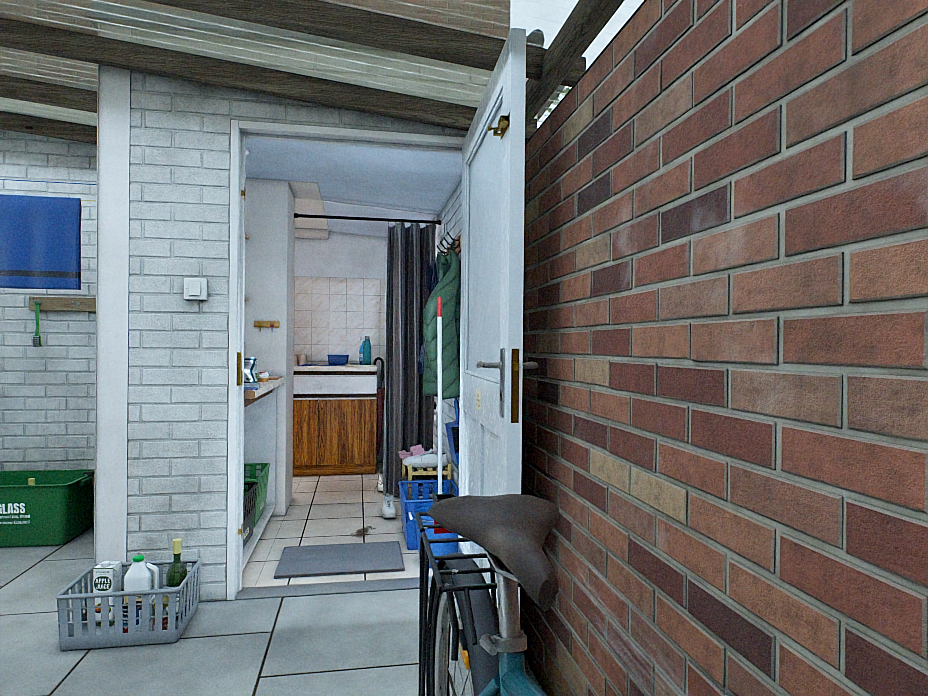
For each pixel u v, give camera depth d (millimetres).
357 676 1896
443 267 3275
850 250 707
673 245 1102
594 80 1477
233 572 2449
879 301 667
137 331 2385
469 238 2499
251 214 3617
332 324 5271
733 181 930
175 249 2405
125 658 1990
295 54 2485
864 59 685
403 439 4236
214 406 2436
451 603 910
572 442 1605
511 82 1647
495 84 1866
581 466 1538
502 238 1735
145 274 2386
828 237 734
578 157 1579
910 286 624
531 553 636
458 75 2610
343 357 5110
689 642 1031
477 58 1981
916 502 617
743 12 904
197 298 2396
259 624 2241
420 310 4226
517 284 1653
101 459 2358
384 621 2275
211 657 2002
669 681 1105
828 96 737
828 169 736
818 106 753
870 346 674
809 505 763
